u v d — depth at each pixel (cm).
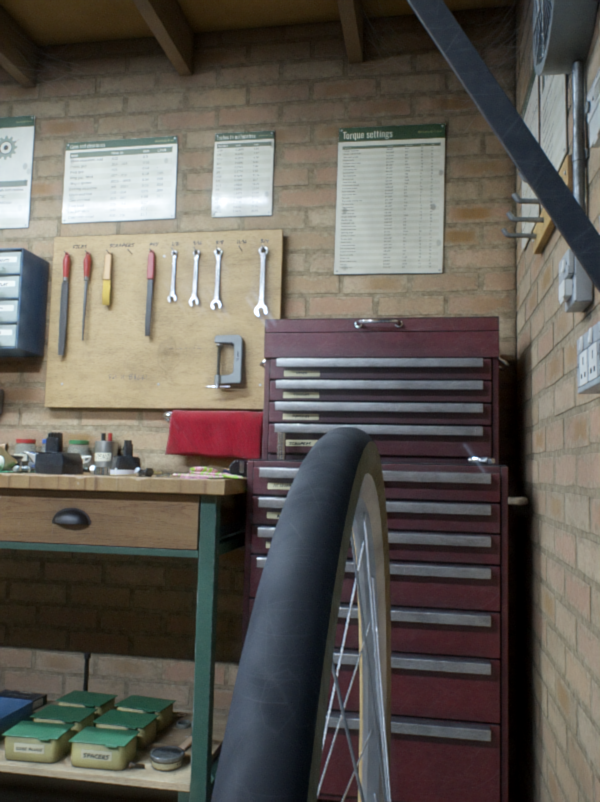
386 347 192.5
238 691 25.5
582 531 126.1
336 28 241.7
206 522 170.4
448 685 170.1
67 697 205.6
